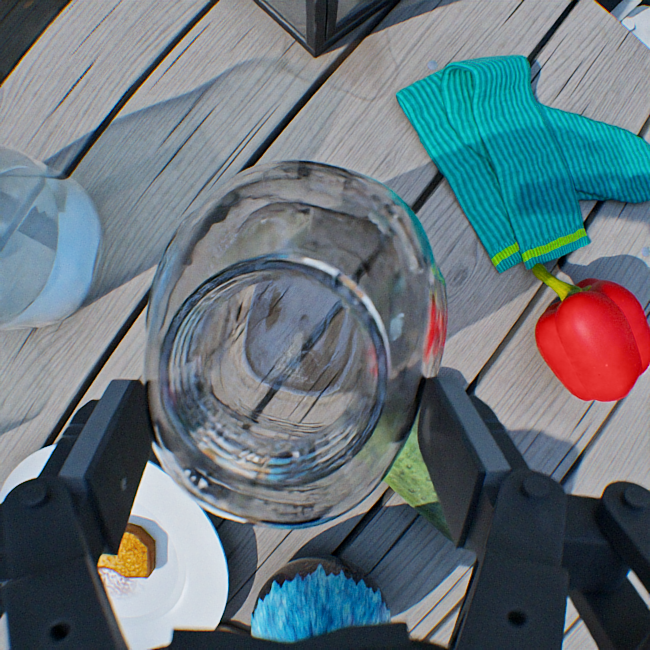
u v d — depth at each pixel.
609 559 0.070
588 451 0.346
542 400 0.342
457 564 0.342
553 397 0.342
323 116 0.333
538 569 0.055
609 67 0.339
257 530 0.337
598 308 0.269
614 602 0.072
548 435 0.342
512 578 0.054
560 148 0.330
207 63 0.330
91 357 0.331
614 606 0.071
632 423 0.345
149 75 0.338
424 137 0.327
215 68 0.330
